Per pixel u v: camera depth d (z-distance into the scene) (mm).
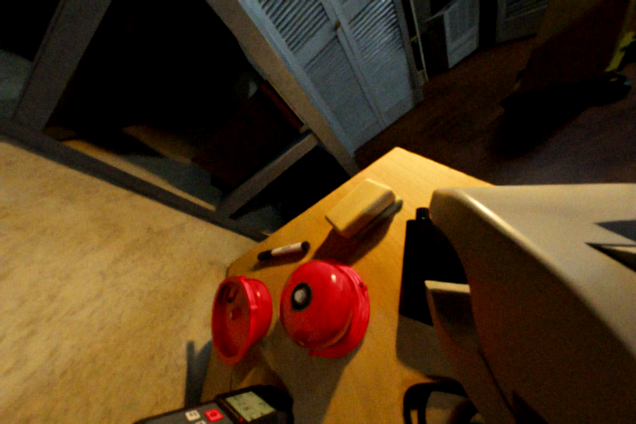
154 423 118
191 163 626
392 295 172
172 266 344
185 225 431
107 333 228
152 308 279
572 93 835
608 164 658
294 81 314
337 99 1475
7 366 170
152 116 606
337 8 1103
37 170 287
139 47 352
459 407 111
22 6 230
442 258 150
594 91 831
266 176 436
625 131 683
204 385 249
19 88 354
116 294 259
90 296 239
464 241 63
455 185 199
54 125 336
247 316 197
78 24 222
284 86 315
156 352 250
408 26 1526
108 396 199
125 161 425
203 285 364
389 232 215
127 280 279
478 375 56
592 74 757
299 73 1285
